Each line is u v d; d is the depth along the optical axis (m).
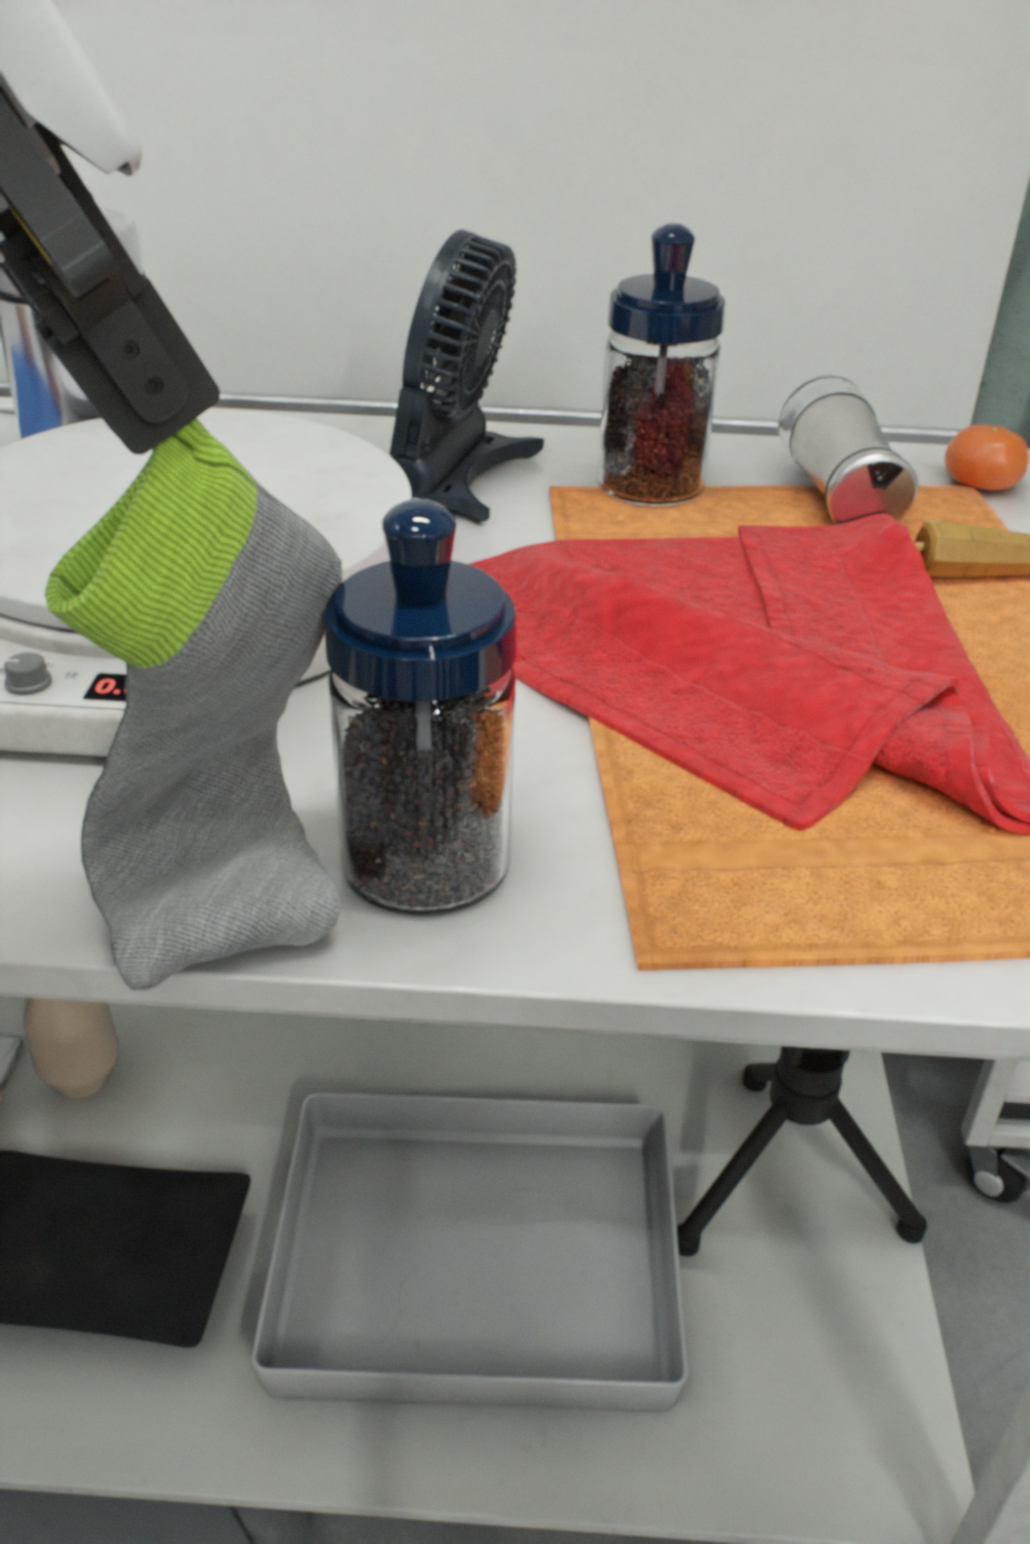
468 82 0.967
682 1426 0.908
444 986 0.482
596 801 0.576
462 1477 0.875
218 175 1.015
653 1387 0.886
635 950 0.496
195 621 0.405
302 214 1.029
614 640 0.657
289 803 0.540
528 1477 0.877
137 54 0.969
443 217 1.024
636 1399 0.899
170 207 1.031
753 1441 0.901
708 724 0.612
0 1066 1.132
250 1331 0.955
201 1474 0.872
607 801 0.569
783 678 0.615
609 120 0.977
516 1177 1.065
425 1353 0.941
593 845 0.551
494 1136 1.094
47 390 0.778
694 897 0.520
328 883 0.490
